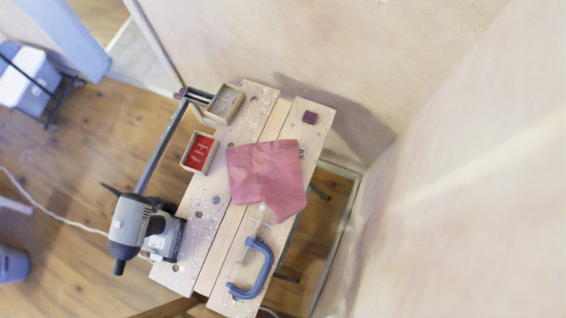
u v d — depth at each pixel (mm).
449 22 480
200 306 1342
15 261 1241
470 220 335
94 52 1612
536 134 252
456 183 414
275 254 689
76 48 1461
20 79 1351
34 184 1530
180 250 690
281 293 1368
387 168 953
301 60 790
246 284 666
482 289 254
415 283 418
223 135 785
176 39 914
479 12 429
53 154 1594
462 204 372
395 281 502
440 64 590
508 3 381
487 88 400
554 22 251
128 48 1838
